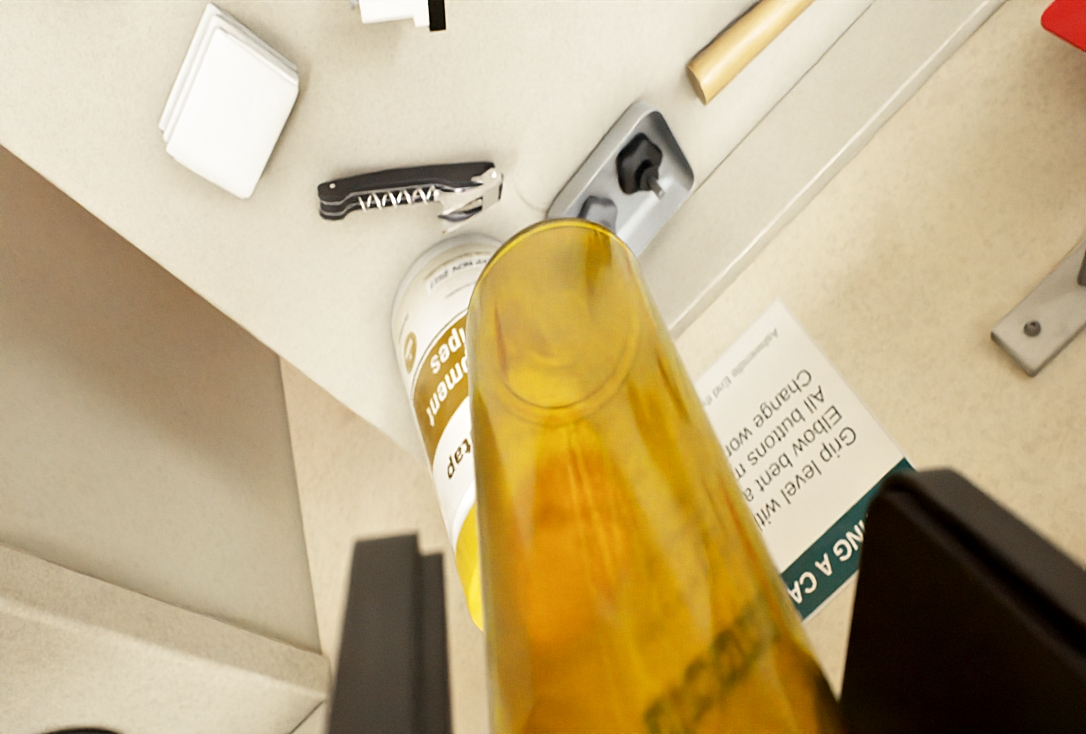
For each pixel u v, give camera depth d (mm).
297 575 614
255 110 347
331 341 463
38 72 313
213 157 351
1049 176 409
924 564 53
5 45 302
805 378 444
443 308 422
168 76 337
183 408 599
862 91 485
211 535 545
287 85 349
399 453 629
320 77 369
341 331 463
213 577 523
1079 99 417
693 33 457
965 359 397
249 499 612
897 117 480
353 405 502
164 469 538
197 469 572
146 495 508
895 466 394
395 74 385
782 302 474
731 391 469
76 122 330
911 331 420
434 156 423
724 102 500
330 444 689
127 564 460
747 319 485
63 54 313
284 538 626
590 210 481
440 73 396
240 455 635
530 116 437
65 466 458
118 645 416
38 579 389
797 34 496
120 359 561
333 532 637
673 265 519
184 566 503
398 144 409
